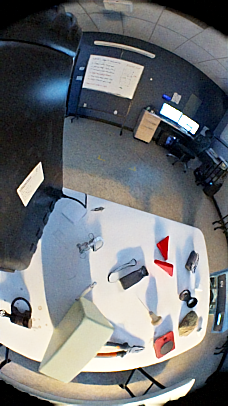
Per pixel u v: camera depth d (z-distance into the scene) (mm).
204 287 329
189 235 479
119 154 1917
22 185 152
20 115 87
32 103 94
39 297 213
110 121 2808
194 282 339
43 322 171
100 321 107
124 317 235
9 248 140
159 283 320
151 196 1508
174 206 1540
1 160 91
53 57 59
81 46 964
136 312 250
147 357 137
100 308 241
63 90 137
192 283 335
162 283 321
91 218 400
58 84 114
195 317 215
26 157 139
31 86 72
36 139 145
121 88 1730
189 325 195
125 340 185
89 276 291
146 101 2176
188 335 185
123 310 249
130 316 239
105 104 2415
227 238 1512
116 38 756
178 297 294
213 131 2169
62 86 127
